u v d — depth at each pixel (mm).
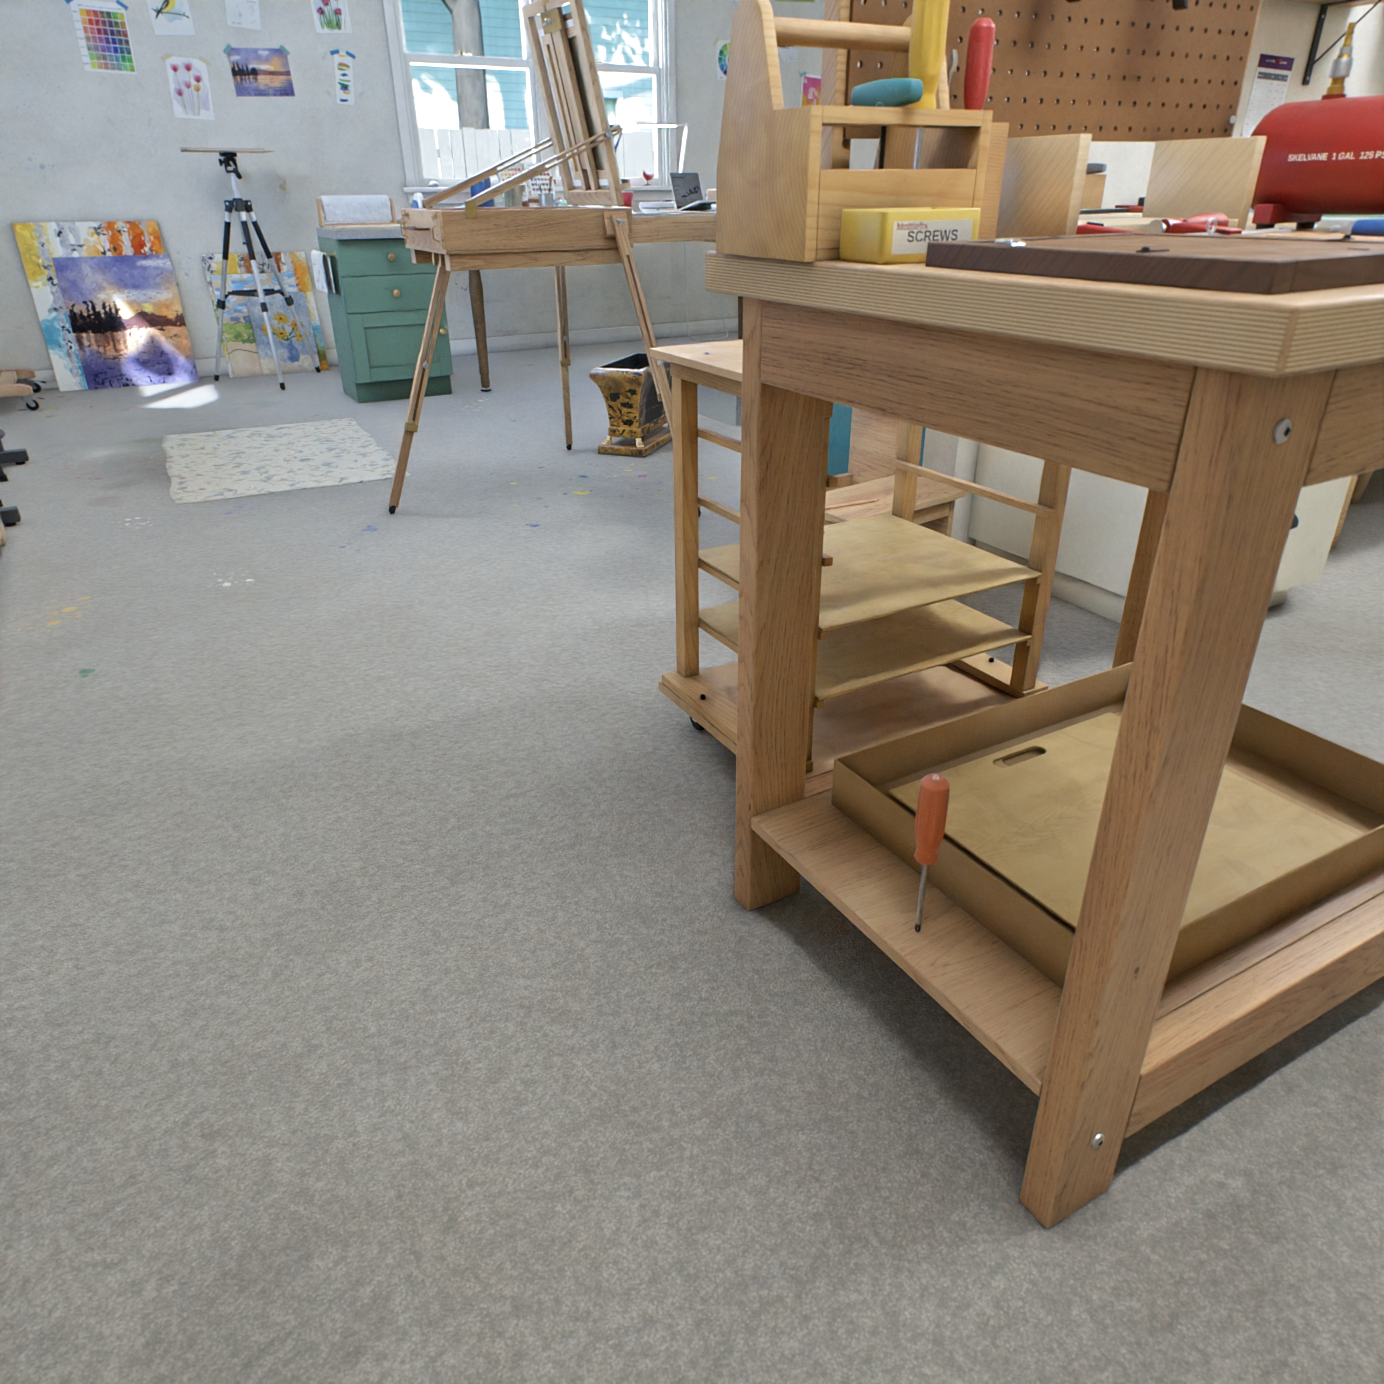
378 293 4408
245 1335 867
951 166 924
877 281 789
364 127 5226
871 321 865
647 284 6333
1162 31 1137
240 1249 936
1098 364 676
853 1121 1056
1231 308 548
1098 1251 927
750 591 1153
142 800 1624
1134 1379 829
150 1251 936
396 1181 998
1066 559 2318
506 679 2012
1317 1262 918
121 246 4884
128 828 1553
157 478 3436
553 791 1637
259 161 5056
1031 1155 938
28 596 2445
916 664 1529
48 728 1844
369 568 2608
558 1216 962
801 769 1300
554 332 6145
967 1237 940
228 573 2581
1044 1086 899
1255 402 599
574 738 1794
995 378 758
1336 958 1048
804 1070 1117
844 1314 877
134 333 4983
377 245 4331
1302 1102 1075
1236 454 610
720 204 939
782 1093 1089
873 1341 857
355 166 5275
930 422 830
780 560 1145
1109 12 1091
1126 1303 885
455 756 1740
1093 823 1244
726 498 3166
